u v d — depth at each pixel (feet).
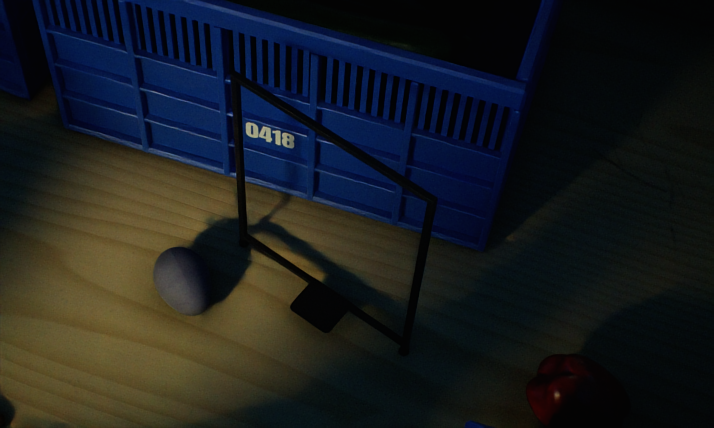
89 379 4.434
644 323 4.568
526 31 5.160
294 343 4.512
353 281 4.639
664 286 4.644
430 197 3.628
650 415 4.392
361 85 4.527
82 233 4.726
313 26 3.965
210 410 4.382
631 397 4.425
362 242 4.721
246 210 4.784
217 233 4.733
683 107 5.046
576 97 5.064
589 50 5.182
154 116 4.694
